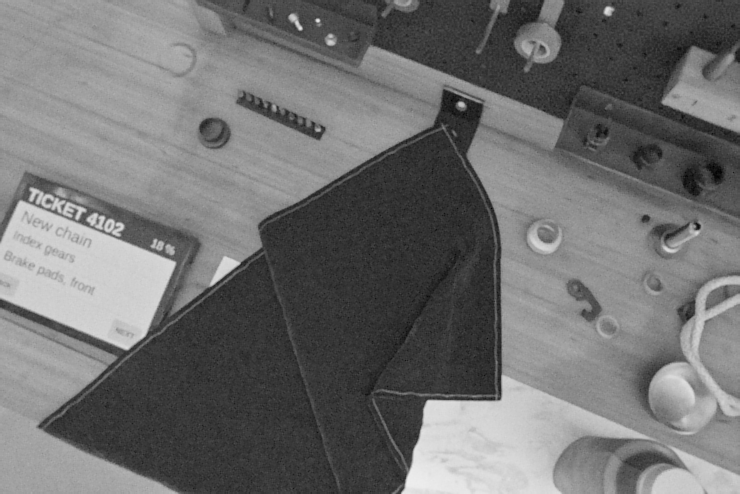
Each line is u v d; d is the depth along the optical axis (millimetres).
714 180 711
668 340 822
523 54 651
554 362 813
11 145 869
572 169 874
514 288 834
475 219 840
